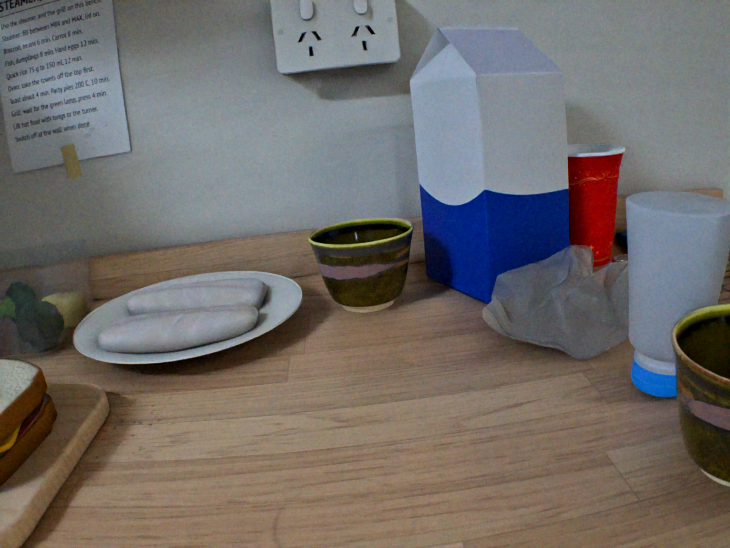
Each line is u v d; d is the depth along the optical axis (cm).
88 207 55.7
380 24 49.2
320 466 27.0
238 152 55.2
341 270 43.8
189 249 55.8
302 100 54.1
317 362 38.3
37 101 51.9
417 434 28.8
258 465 27.4
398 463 26.6
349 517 23.1
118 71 51.7
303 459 27.7
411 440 28.4
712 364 24.0
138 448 29.4
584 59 54.1
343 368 37.1
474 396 31.8
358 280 43.8
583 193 47.8
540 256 45.9
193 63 52.3
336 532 22.2
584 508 21.4
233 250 56.1
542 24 52.9
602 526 20.2
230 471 27.1
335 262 43.7
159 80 52.6
